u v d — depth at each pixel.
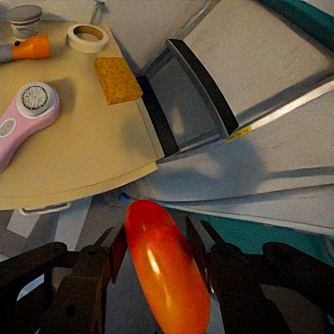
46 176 0.119
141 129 0.210
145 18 0.399
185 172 0.480
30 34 0.220
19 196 0.089
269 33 0.175
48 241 0.229
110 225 0.611
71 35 0.251
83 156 0.152
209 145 0.289
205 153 0.400
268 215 0.131
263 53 0.203
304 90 0.106
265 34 0.186
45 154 0.134
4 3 0.199
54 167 0.129
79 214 0.599
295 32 0.117
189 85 0.483
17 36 0.208
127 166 0.164
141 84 0.533
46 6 0.264
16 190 0.092
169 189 0.558
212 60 0.375
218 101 0.271
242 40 0.257
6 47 0.155
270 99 0.194
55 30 0.282
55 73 0.210
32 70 0.195
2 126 0.105
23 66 0.191
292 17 0.107
